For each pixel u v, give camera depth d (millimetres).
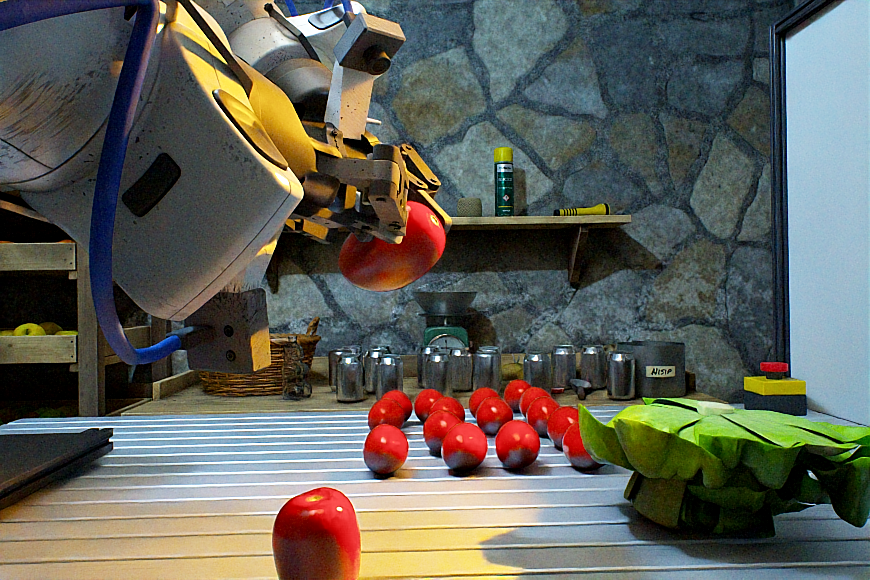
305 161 317
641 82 2325
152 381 2223
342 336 2301
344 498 452
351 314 2304
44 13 185
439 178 2314
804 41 1206
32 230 2247
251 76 291
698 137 2329
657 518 602
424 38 2313
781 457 517
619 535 602
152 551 581
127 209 233
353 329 2304
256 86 291
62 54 205
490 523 637
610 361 1762
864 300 1057
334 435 1047
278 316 2298
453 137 2316
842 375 1113
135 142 231
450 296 2077
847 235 1096
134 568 546
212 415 1227
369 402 1784
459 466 794
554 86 2321
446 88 2313
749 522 587
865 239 1053
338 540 430
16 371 2279
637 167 2325
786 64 1263
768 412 652
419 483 773
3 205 242
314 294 2301
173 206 230
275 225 236
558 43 2325
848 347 1097
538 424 989
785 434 560
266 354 326
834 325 1132
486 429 997
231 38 561
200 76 231
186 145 228
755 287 2329
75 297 2287
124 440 1036
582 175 2321
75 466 852
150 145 230
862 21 1055
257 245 237
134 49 212
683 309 2322
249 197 226
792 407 1145
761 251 2332
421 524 637
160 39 230
